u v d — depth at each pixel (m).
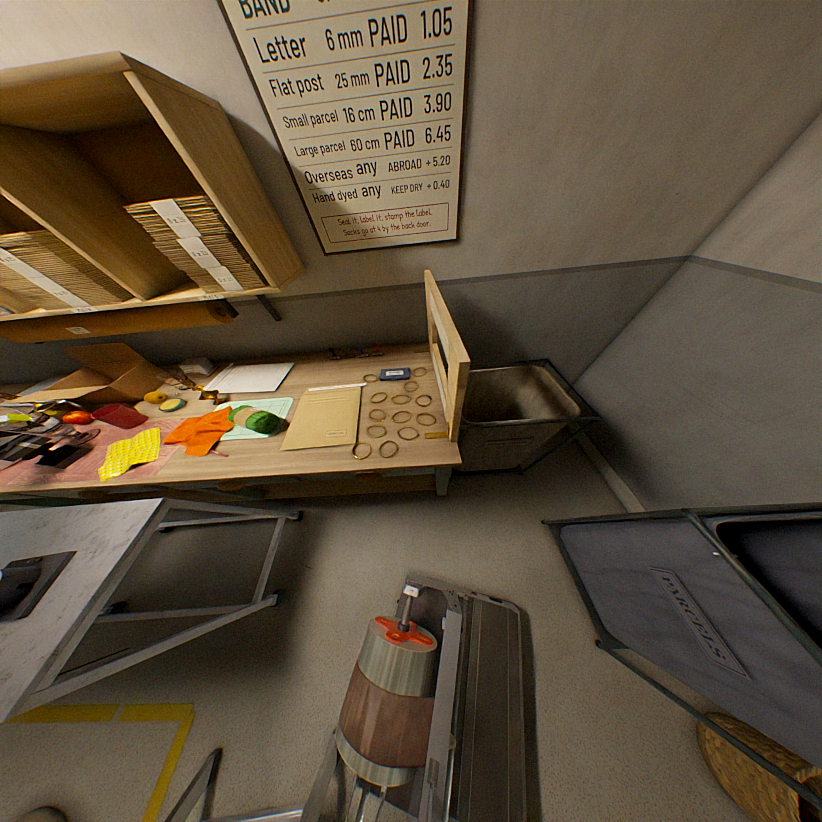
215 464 0.654
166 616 0.885
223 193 0.436
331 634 0.934
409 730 0.538
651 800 0.635
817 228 0.535
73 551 0.549
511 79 0.456
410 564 1.084
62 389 0.828
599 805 0.637
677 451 0.903
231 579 1.104
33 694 0.400
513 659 0.774
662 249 0.756
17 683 0.400
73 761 0.765
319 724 0.776
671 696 0.576
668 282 0.855
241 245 0.525
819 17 0.413
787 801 0.503
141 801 0.702
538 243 0.723
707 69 0.455
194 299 0.593
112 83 0.328
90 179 0.514
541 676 0.809
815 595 0.560
